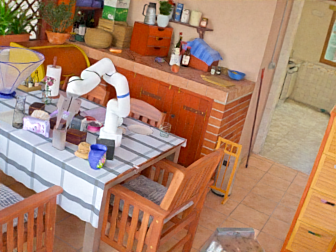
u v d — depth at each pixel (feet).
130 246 7.684
